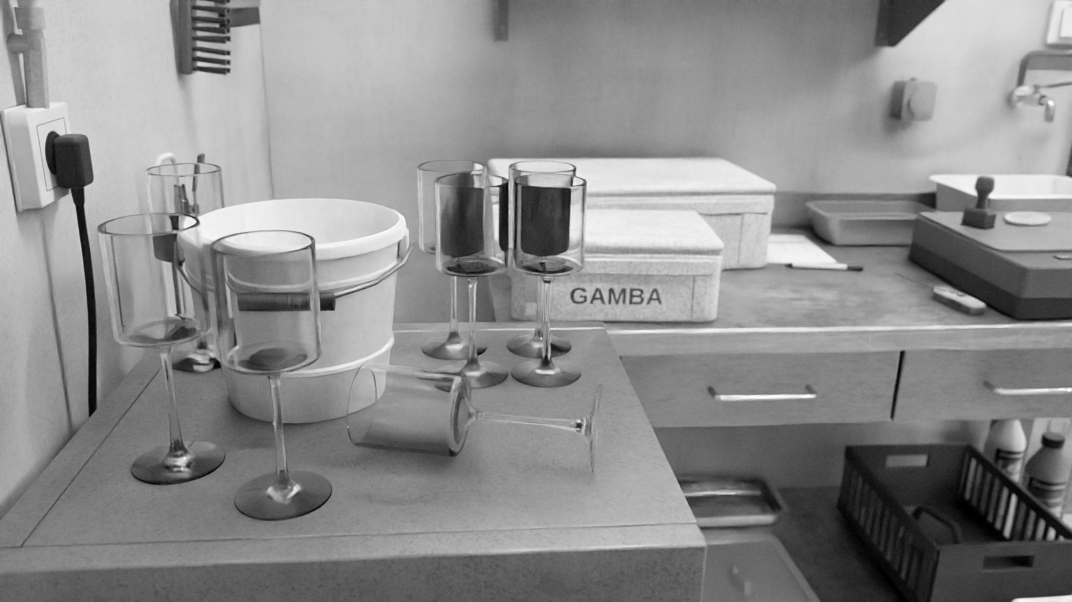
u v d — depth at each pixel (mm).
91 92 935
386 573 657
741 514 1985
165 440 815
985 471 1993
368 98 1827
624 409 895
